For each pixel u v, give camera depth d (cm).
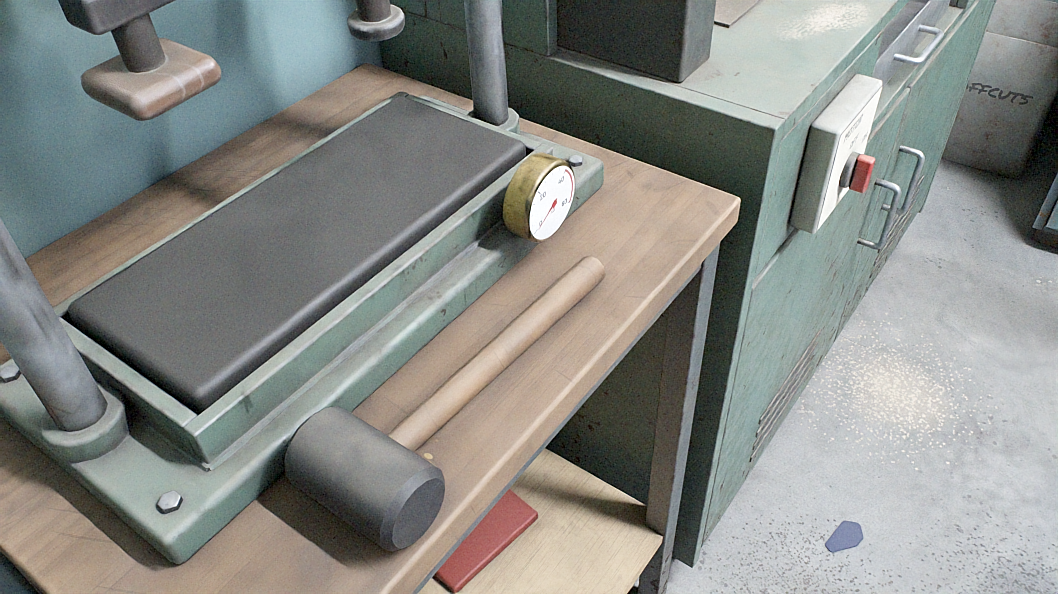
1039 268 177.0
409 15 91.9
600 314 65.3
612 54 81.3
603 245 71.4
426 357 62.6
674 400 91.8
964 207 192.8
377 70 95.0
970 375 156.2
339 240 61.5
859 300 156.9
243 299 57.2
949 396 152.8
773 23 87.3
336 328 57.1
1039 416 148.8
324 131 86.0
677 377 89.3
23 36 66.1
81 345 55.9
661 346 98.5
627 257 70.2
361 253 60.4
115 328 55.5
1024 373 156.2
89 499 54.4
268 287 58.0
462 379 56.6
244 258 60.4
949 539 132.0
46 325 47.5
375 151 70.0
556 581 105.5
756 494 139.1
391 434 53.1
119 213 76.9
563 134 84.1
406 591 51.2
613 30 79.6
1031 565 128.3
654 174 78.7
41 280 70.4
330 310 58.2
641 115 80.6
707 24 78.2
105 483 51.7
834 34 85.1
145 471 52.2
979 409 150.4
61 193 73.6
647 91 78.6
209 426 50.8
